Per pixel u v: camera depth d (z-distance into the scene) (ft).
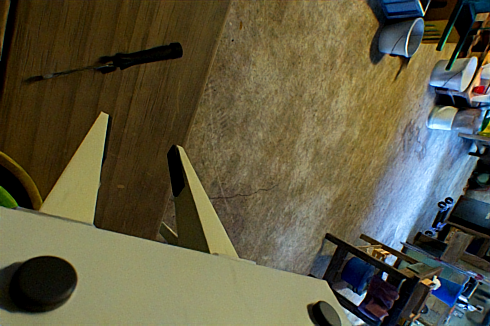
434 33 6.393
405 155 9.856
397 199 11.175
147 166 0.897
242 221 5.551
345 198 8.123
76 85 0.693
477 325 13.661
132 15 0.711
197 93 0.910
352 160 7.497
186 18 0.798
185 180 0.368
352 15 5.266
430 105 9.529
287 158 5.688
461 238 12.291
